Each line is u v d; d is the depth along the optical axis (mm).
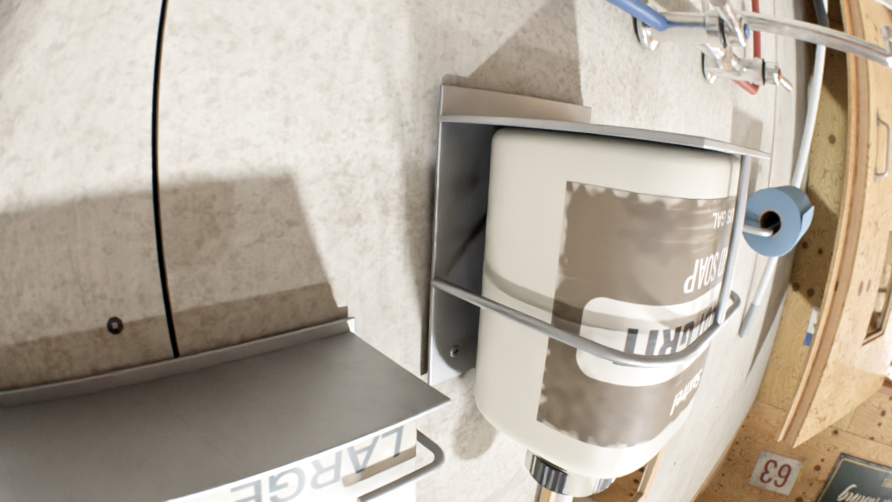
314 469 154
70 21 113
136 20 136
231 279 196
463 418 333
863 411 1581
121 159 149
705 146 149
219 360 192
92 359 152
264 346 208
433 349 283
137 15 136
